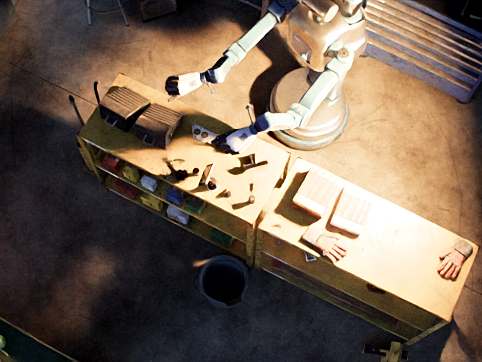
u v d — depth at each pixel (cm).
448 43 441.6
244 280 442.0
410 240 371.3
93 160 436.2
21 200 481.1
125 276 459.9
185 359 438.3
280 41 531.4
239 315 449.6
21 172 489.6
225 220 420.5
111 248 467.5
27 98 513.4
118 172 433.0
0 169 490.6
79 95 513.8
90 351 439.9
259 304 452.5
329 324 446.8
